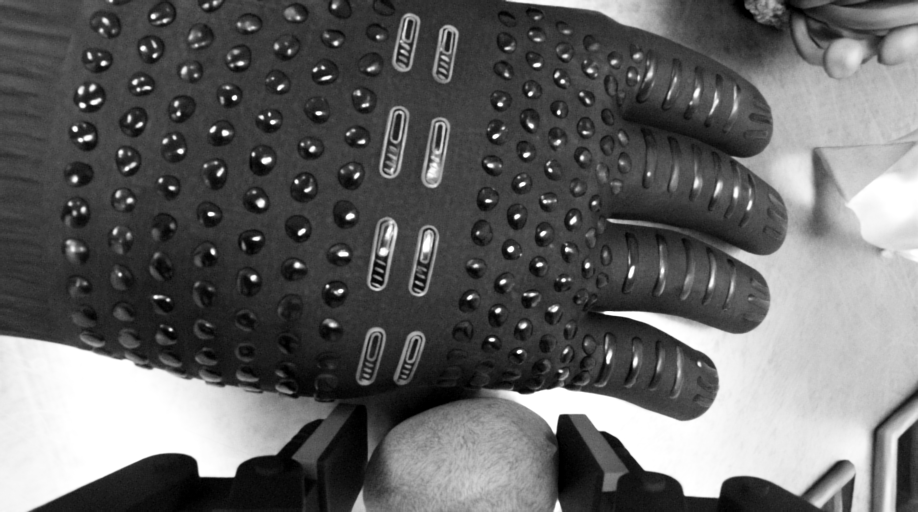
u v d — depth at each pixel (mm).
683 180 115
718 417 165
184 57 63
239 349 76
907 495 335
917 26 112
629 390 120
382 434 124
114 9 58
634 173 108
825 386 193
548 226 96
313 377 85
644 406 129
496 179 91
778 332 173
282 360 81
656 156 110
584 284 104
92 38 57
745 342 166
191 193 67
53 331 65
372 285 83
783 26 155
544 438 97
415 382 98
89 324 64
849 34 154
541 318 102
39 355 92
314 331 81
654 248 117
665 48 109
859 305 198
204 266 69
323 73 74
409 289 86
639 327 122
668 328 151
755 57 156
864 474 223
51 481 95
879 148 145
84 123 57
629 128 111
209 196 68
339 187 78
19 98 53
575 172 99
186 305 70
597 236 104
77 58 56
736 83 121
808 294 179
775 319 171
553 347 104
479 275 91
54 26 54
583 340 111
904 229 145
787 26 153
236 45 67
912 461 324
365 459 108
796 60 165
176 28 62
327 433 87
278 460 67
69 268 60
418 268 86
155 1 61
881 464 221
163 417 104
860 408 211
